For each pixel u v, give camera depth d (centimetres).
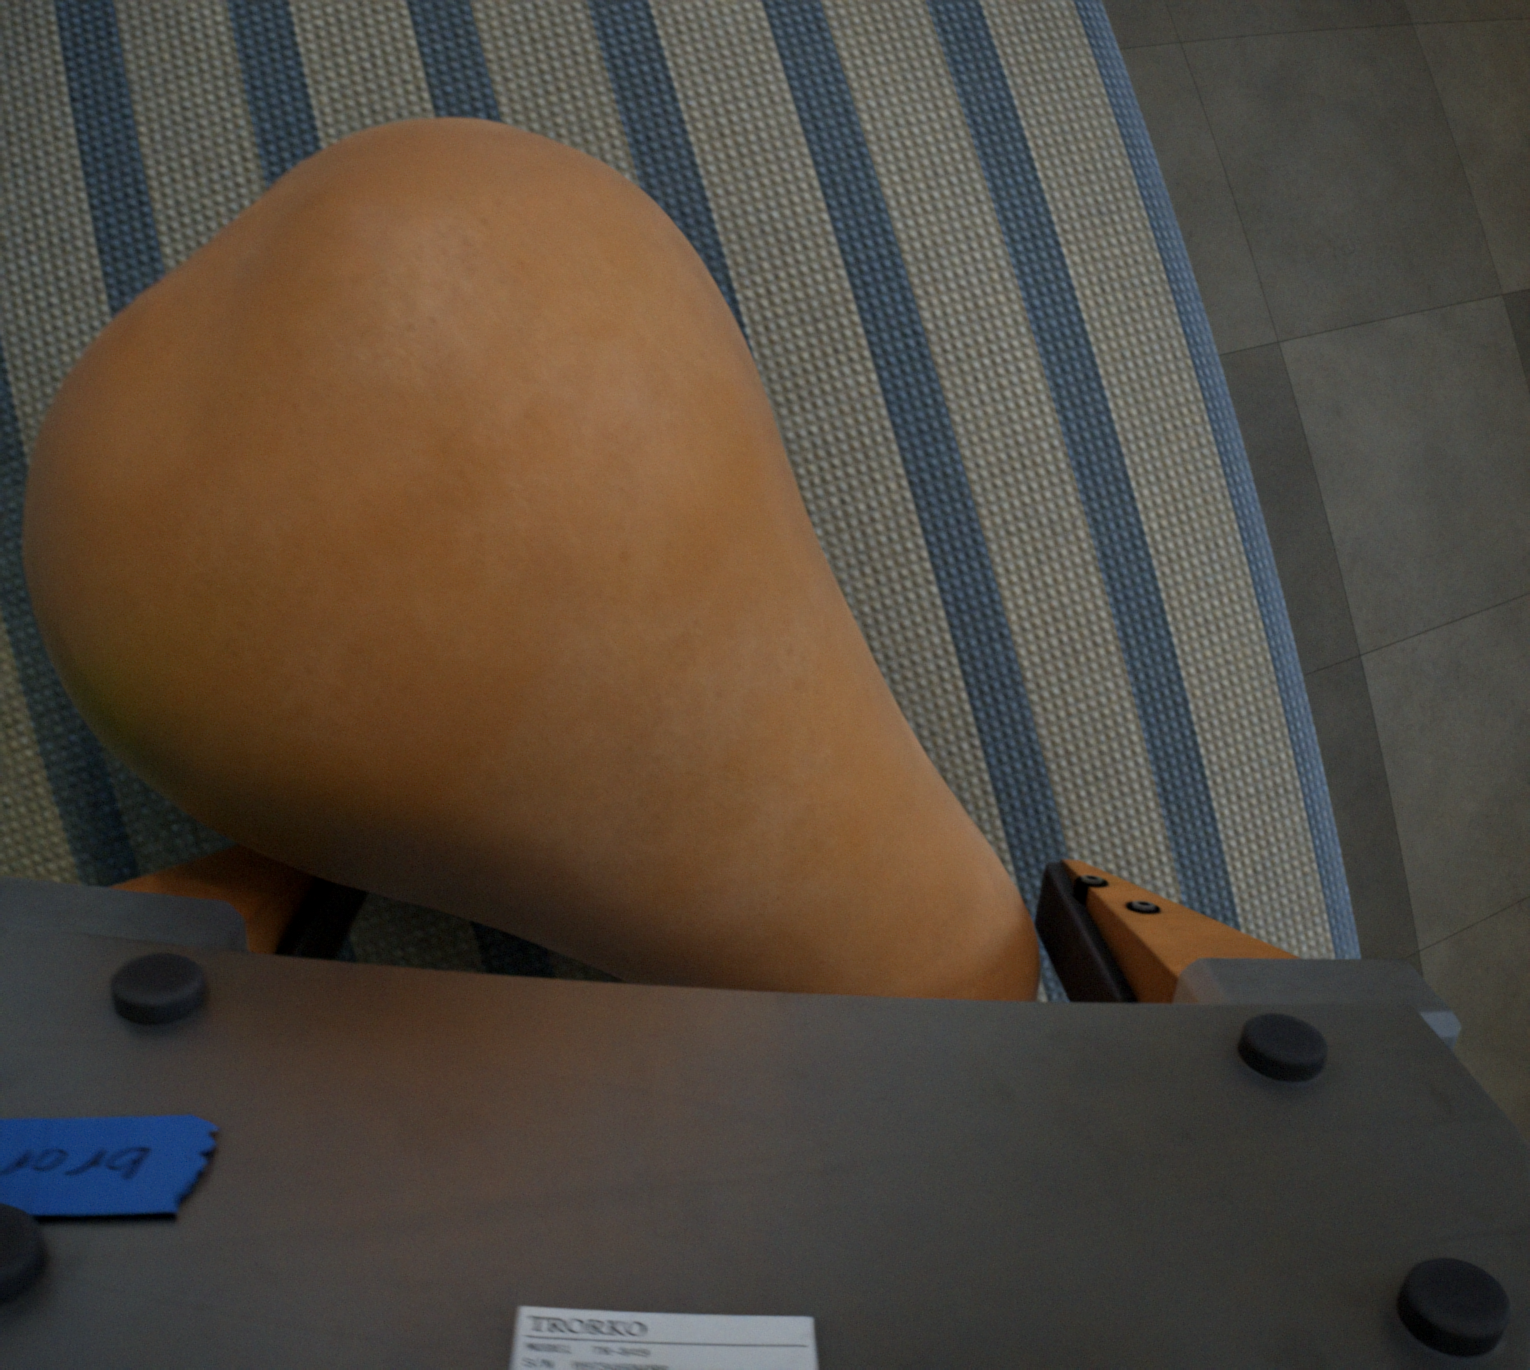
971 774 15.7
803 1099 7.2
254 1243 5.5
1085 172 15.9
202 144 13.7
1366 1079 7.7
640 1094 7.1
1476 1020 117.5
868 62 15.3
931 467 15.5
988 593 15.7
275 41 13.8
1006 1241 6.2
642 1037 7.6
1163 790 16.2
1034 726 15.9
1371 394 113.2
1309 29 111.6
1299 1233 6.3
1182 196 109.0
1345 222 112.5
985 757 15.7
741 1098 7.2
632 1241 5.9
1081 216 15.8
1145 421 16.1
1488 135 116.1
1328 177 112.1
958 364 15.6
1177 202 108.9
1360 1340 5.5
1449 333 115.1
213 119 13.7
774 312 15.1
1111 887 13.4
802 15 15.1
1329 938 16.8
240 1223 5.7
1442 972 116.4
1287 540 111.6
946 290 15.5
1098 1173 6.7
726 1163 6.6
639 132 14.7
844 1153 6.8
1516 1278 5.9
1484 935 117.3
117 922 9.2
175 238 13.7
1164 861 16.3
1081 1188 6.6
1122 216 16.0
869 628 15.4
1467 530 115.7
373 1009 7.6
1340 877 17.1
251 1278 5.3
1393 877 114.8
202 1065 6.8
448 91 14.3
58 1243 5.3
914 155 15.4
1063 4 15.8
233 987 7.6
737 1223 6.1
